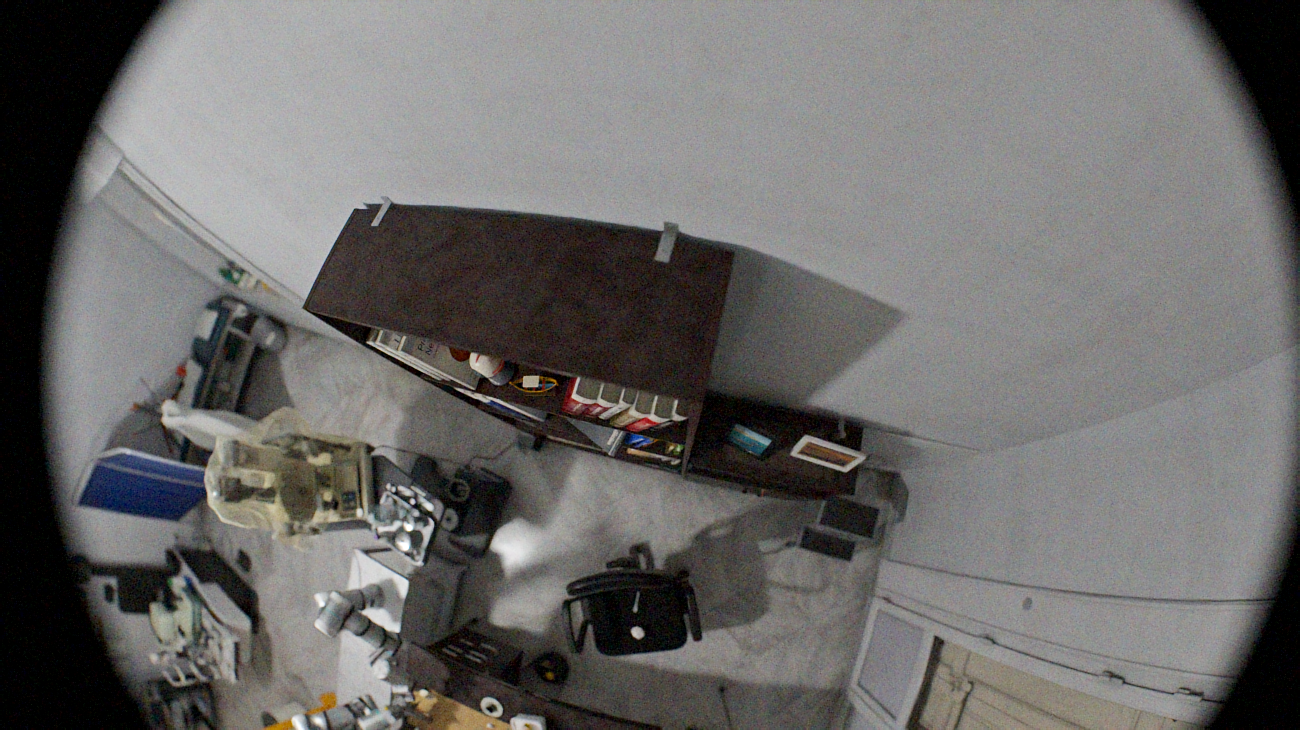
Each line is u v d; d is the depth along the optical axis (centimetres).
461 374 110.4
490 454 258.6
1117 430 86.0
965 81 29.6
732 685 213.9
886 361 100.8
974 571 145.1
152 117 31.3
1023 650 95.3
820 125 42.7
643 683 214.4
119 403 126.7
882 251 61.8
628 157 55.9
